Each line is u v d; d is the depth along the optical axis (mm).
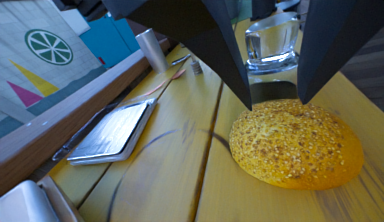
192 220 99
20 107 3686
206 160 132
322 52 52
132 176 145
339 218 74
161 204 112
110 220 119
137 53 508
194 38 54
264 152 82
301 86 71
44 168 222
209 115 171
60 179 189
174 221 100
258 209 87
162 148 159
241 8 666
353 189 80
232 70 63
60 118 233
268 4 374
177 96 242
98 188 151
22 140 215
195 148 141
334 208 77
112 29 3224
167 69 383
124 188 138
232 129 111
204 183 112
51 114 278
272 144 81
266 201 89
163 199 114
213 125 161
